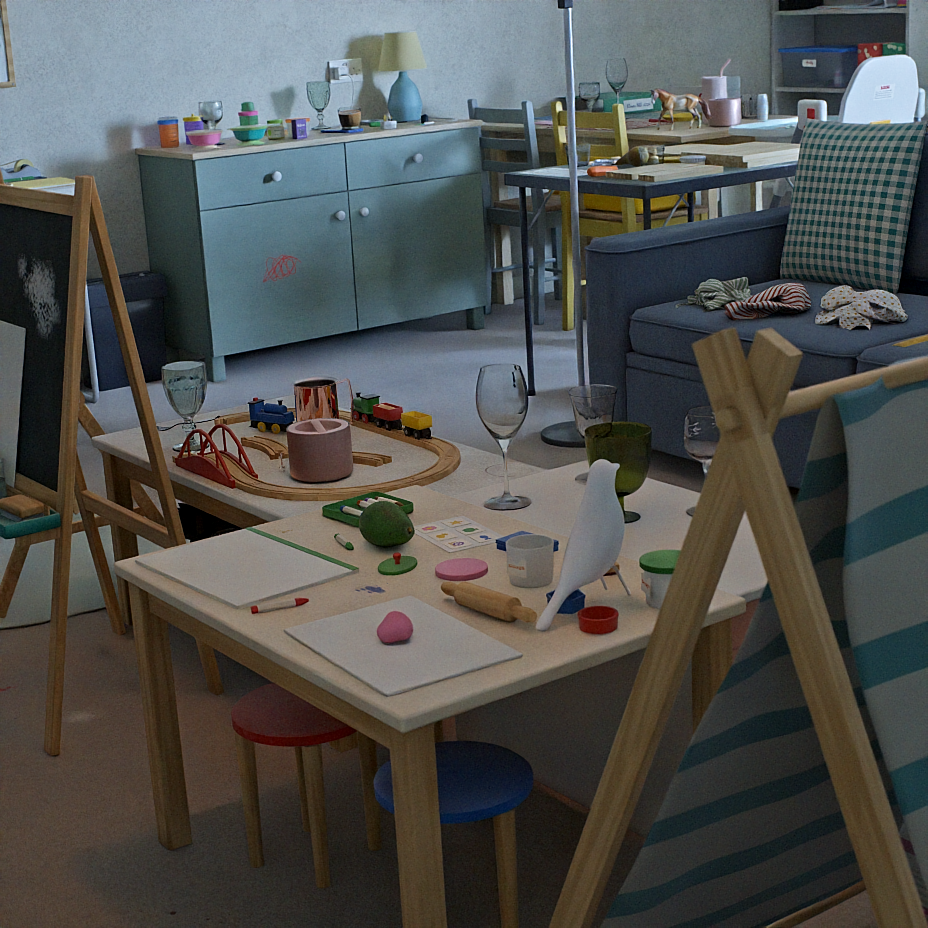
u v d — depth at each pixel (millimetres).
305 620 2340
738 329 4241
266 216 5977
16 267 3175
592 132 6412
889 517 1601
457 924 2469
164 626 2642
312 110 6508
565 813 2779
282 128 6089
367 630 2277
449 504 2821
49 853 2742
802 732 1901
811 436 4098
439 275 6463
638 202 6207
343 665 2164
